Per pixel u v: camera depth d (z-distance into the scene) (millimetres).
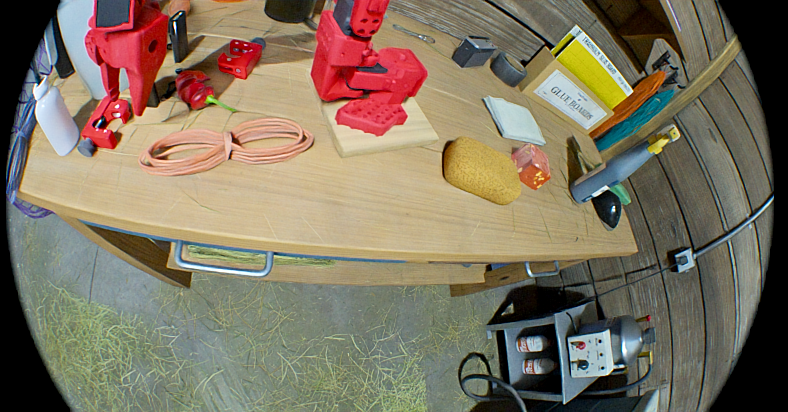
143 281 695
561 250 367
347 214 245
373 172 281
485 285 1021
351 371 889
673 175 781
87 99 159
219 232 188
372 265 866
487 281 1015
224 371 700
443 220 291
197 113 222
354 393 848
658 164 861
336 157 270
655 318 752
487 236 309
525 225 352
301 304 939
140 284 684
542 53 535
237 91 255
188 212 182
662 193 836
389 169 292
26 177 83
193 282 794
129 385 478
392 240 253
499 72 563
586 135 733
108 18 63
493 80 553
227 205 200
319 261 748
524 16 527
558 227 391
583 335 761
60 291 437
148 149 162
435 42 522
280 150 222
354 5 161
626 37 481
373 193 268
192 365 654
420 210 284
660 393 551
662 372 600
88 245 607
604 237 468
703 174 620
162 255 555
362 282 824
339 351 910
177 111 213
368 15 165
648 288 833
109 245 315
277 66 297
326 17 189
